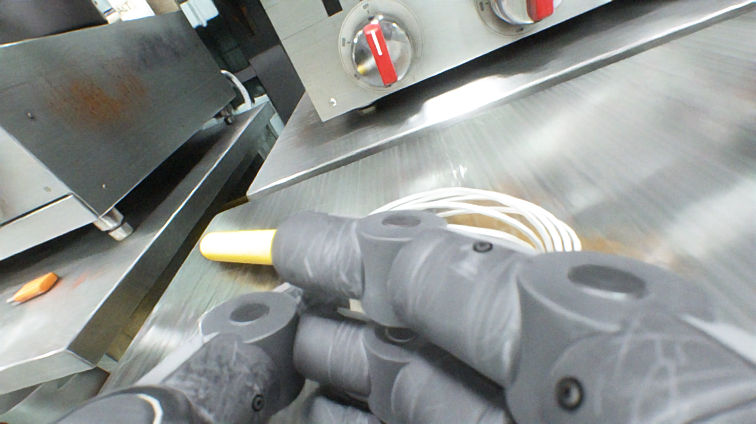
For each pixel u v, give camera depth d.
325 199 0.282
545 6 0.267
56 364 0.405
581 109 0.234
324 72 0.342
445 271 0.059
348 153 0.340
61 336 0.413
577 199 0.172
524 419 0.050
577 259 0.054
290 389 0.094
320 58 0.335
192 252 0.304
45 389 0.860
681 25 0.273
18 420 0.841
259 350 0.084
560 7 0.310
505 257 0.056
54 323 0.450
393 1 0.306
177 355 0.080
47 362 0.402
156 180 0.870
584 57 0.295
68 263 0.626
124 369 0.212
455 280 0.057
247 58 1.239
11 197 0.513
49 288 0.558
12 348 0.442
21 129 0.471
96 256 0.594
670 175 0.161
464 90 0.346
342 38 0.324
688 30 0.273
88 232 0.740
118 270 0.504
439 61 0.337
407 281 0.064
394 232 0.071
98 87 0.607
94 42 0.628
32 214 0.526
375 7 0.309
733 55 0.213
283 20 0.315
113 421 0.056
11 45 0.492
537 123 0.243
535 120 0.247
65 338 0.405
